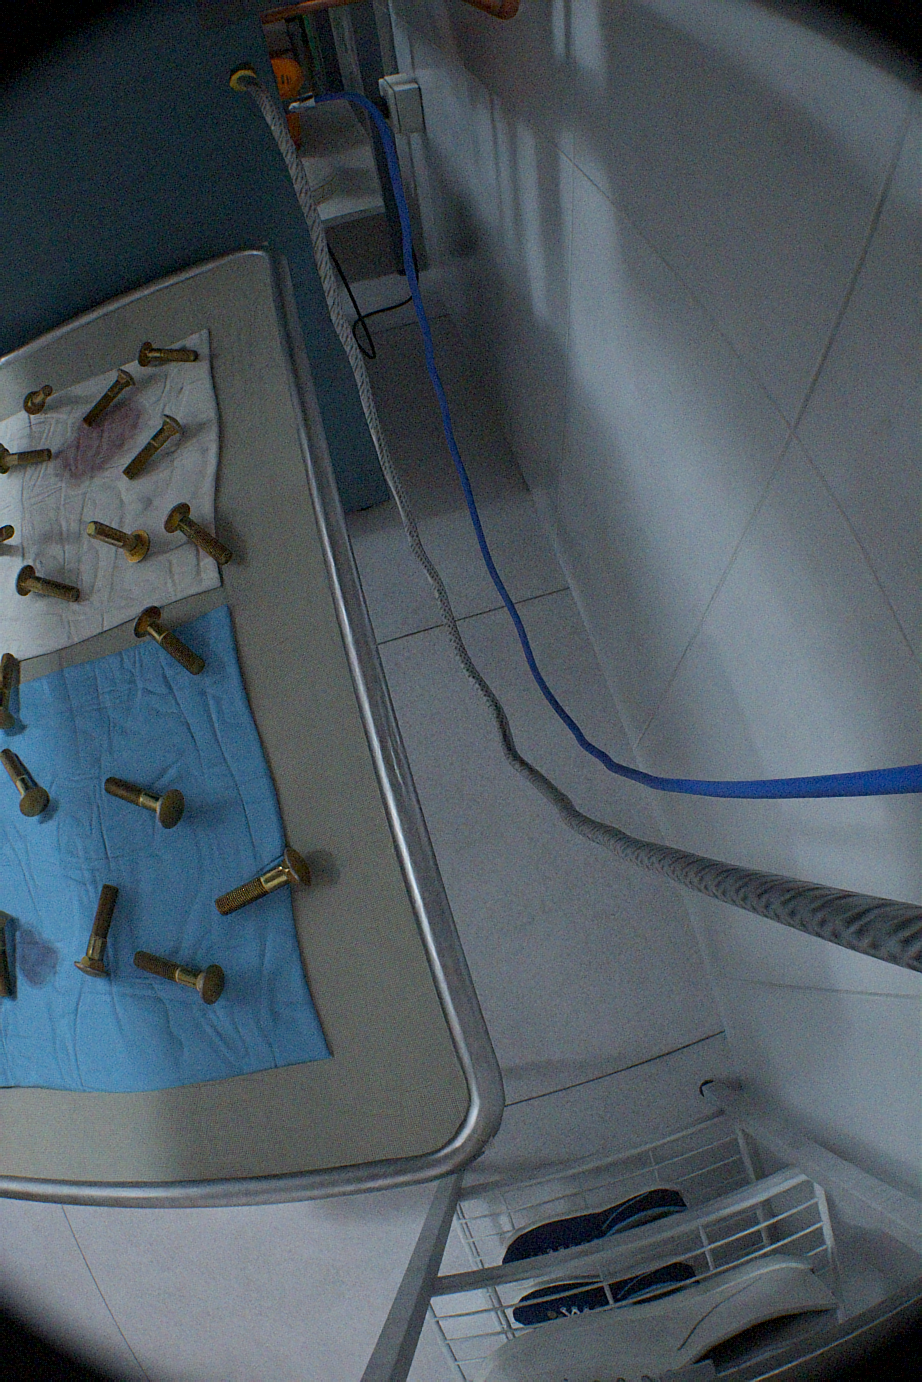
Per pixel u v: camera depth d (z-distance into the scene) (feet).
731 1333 0.957
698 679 1.874
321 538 1.297
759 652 1.441
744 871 0.583
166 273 1.752
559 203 1.574
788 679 1.337
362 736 1.181
